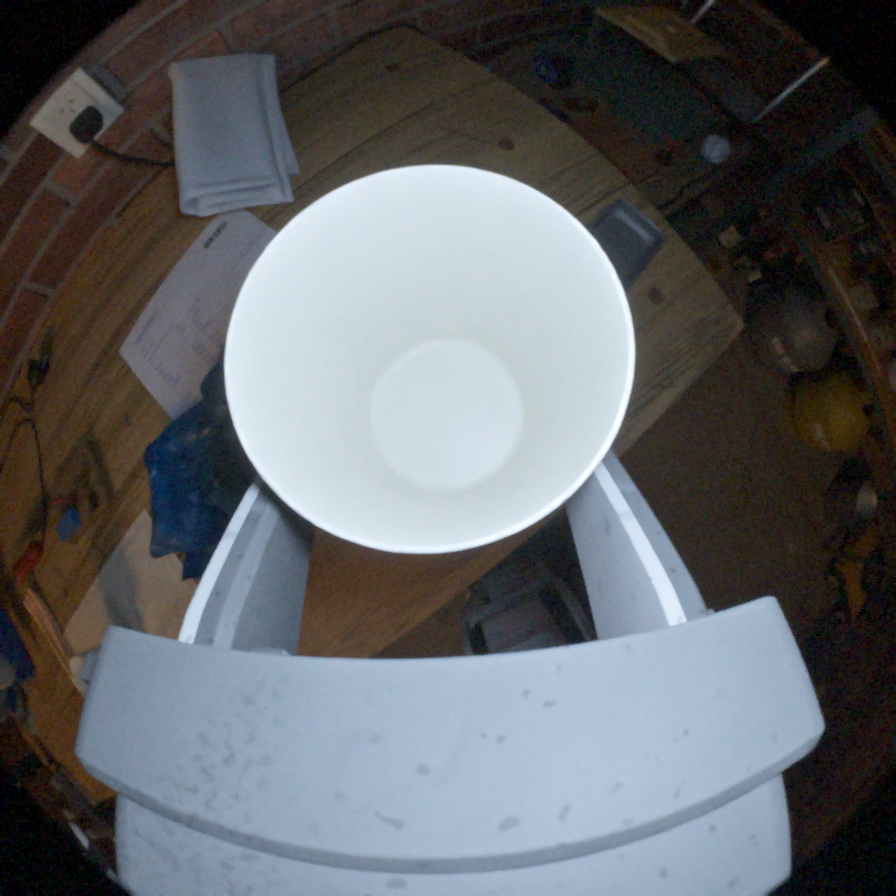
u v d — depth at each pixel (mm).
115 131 224
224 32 206
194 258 348
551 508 70
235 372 77
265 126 277
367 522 83
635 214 335
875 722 609
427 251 109
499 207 85
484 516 90
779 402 1241
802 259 941
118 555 358
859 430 864
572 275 87
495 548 361
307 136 345
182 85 209
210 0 136
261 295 82
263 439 80
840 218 489
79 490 340
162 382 353
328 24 285
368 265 107
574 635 562
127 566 358
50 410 352
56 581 360
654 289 353
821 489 1255
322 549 360
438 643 1259
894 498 976
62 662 335
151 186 344
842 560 1171
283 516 82
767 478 1250
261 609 66
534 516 70
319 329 112
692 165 504
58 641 345
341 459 120
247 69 250
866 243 538
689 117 470
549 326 113
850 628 1194
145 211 345
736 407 1240
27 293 282
